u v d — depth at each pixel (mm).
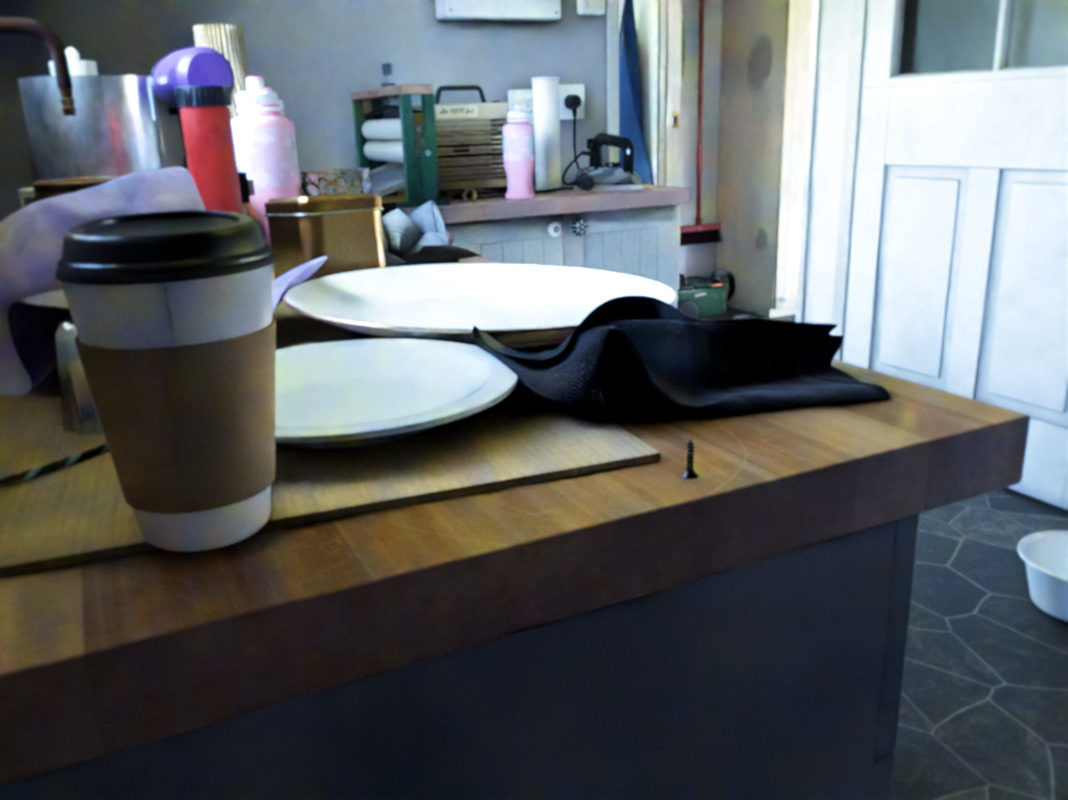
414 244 913
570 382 411
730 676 420
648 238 2098
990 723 1561
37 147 942
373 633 295
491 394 401
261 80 977
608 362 426
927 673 1704
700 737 421
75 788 293
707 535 350
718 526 352
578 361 414
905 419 423
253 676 280
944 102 2482
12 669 248
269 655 280
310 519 333
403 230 893
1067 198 2224
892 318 2772
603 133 2165
